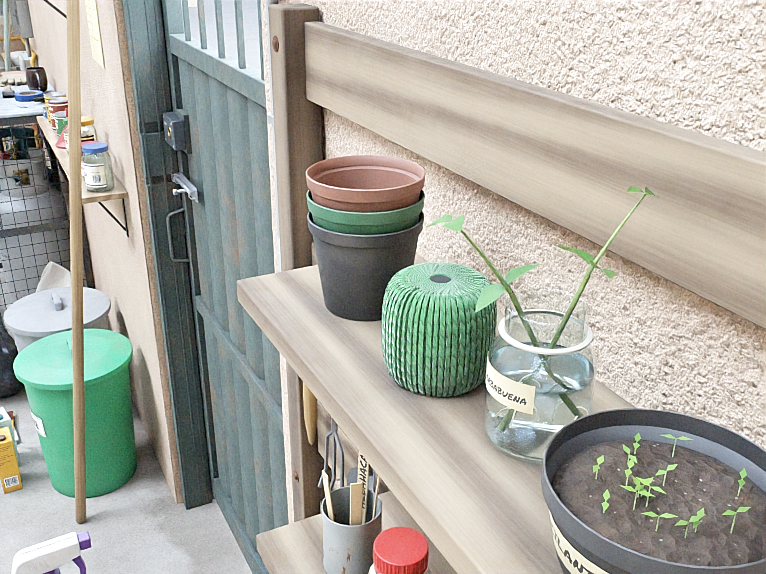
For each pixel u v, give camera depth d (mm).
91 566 2393
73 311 2284
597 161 515
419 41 729
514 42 606
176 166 2174
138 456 2874
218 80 1738
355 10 830
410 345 512
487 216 684
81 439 2440
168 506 2635
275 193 1112
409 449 480
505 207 658
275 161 1091
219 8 1643
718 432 417
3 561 2409
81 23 2525
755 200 415
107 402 2556
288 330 614
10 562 2405
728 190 429
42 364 2515
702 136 452
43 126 3013
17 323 2781
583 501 380
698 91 464
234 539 2499
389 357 532
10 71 3876
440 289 513
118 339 2678
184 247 2272
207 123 1885
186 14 1872
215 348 2270
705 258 451
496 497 441
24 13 3969
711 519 370
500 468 464
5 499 2661
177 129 2028
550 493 370
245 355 2002
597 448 417
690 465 404
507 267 672
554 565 395
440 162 689
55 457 2601
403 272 537
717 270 445
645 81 498
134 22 1989
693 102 468
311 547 799
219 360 2237
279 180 990
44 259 3532
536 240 629
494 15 622
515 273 448
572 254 593
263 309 646
